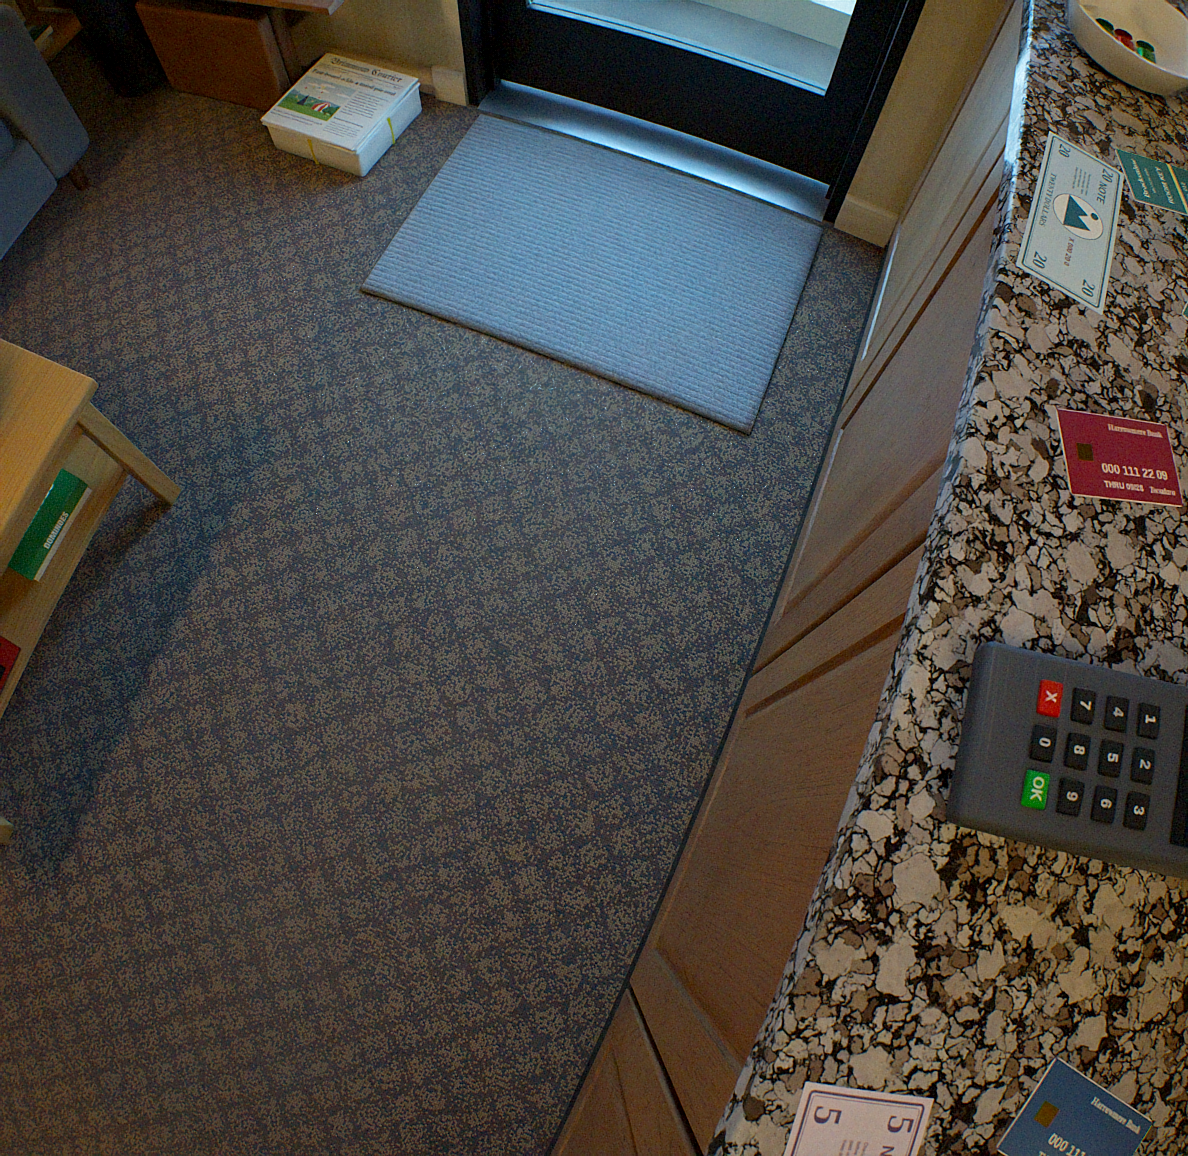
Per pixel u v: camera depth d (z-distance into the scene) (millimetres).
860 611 786
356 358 1640
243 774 1376
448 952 1289
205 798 1360
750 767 1011
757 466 1573
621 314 1672
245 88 1801
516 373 1631
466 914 1310
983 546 390
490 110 1873
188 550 1506
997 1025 317
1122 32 527
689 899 1019
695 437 1591
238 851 1332
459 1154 1175
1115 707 332
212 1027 1231
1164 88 491
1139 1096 300
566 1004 1264
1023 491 400
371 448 1576
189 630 1456
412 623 1468
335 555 1506
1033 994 321
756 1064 324
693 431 1595
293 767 1382
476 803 1370
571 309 1674
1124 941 327
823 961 329
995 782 335
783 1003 331
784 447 1587
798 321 1683
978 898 336
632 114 1848
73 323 1676
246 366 1635
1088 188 475
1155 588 384
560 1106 1207
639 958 1177
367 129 1707
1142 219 469
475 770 1388
